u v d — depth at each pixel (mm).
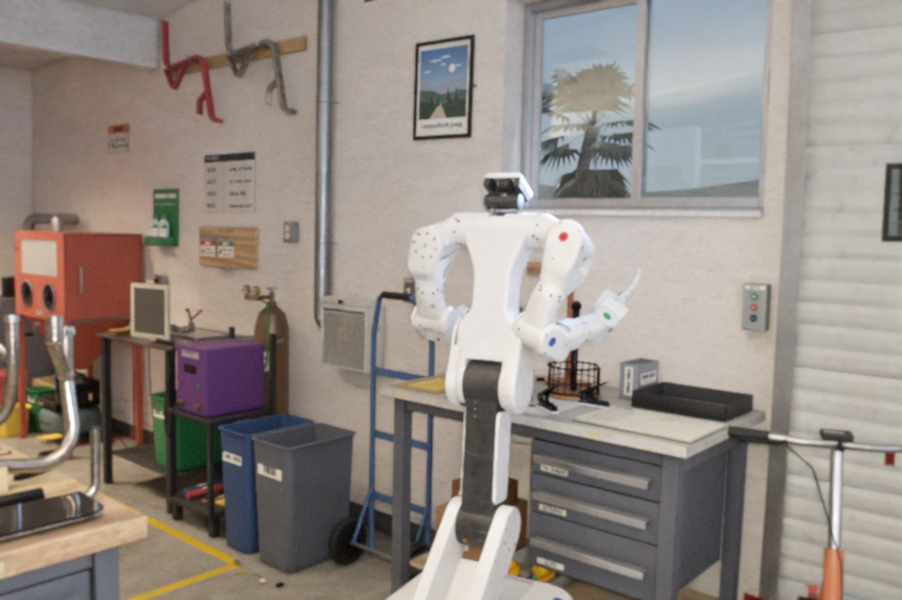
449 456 3640
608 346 3090
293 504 3397
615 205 3231
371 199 3885
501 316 2304
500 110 3366
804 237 2571
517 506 3120
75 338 5068
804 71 2495
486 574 2203
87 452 5148
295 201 4254
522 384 2302
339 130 4009
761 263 2697
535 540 2584
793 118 2525
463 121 3486
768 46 2778
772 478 2621
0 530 1427
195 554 3600
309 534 3482
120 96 5402
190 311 4957
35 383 5945
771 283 2679
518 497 3400
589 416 2511
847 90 2468
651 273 2960
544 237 2259
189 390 3856
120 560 3505
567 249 2191
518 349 2269
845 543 2499
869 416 2448
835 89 2490
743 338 2749
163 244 4974
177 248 5020
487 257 2334
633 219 2996
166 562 3503
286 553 3418
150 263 5240
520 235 2292
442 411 2857
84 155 5775
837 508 2059
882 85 2403
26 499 1603
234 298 4650
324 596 3226
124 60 4887
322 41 3948
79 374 5406
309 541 3486
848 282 2484
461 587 2333
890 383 2407
